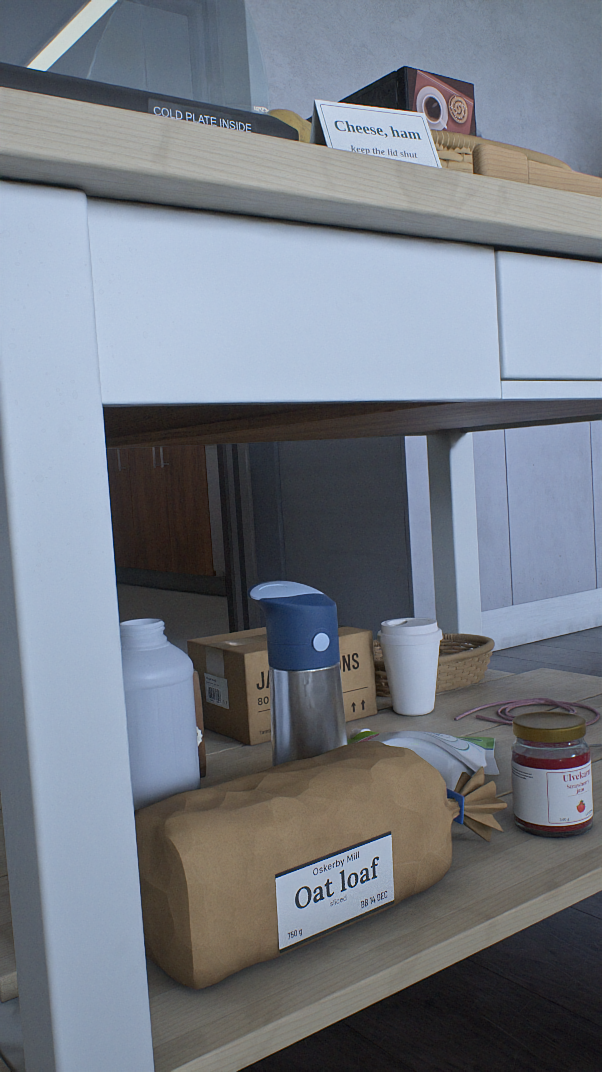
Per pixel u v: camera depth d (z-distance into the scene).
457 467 1.635
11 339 0.495
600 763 1.077
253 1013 0.623
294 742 0.882
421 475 2.645
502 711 1.323
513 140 3.710
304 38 3.114
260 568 3.205
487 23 3.612
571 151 3.916
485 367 0.720
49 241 0.506
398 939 0.708
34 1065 0.550
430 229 0.660
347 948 0.700
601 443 3.111
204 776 1.117
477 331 0.714
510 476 2.858
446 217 0.631
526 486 2.901
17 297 0.497
